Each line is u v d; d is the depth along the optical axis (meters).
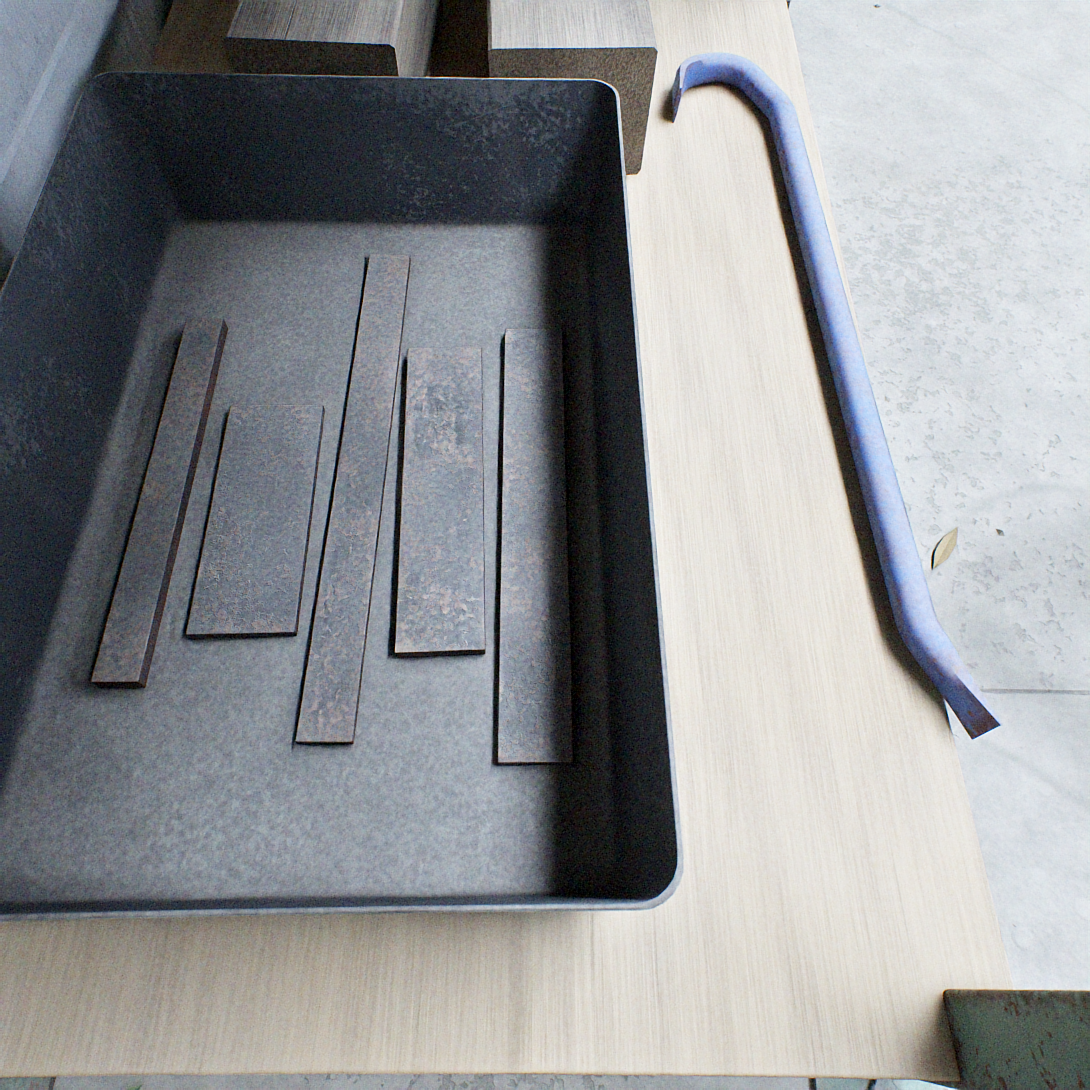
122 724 0.439
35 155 0.634
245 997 0.383
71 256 0.497
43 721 0.439
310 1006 0.381
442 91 0.541
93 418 0.508
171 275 0.594
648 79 0.592
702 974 0.390
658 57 0.734
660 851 0.333
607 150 0.548
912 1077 0.373
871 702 0.455
